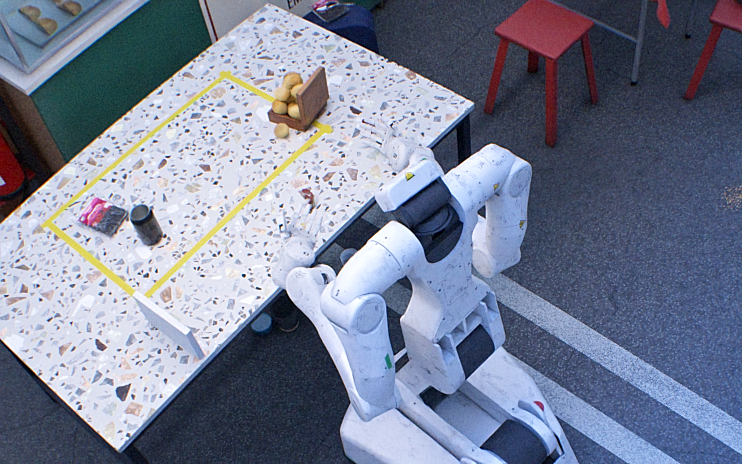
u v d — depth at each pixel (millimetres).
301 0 3521
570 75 3751
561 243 3323
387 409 1988
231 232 2408
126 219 2453
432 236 1877
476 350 2182
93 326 2285
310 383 3088
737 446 2906
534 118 3633
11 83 2671
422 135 2545
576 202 3413
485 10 3983
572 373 3064
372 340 1819
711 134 3565
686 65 3768
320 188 2467
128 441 2131
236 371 3123
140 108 2669
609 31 3887
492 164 1885
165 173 2528
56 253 2410
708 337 3108
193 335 2135
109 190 2511
